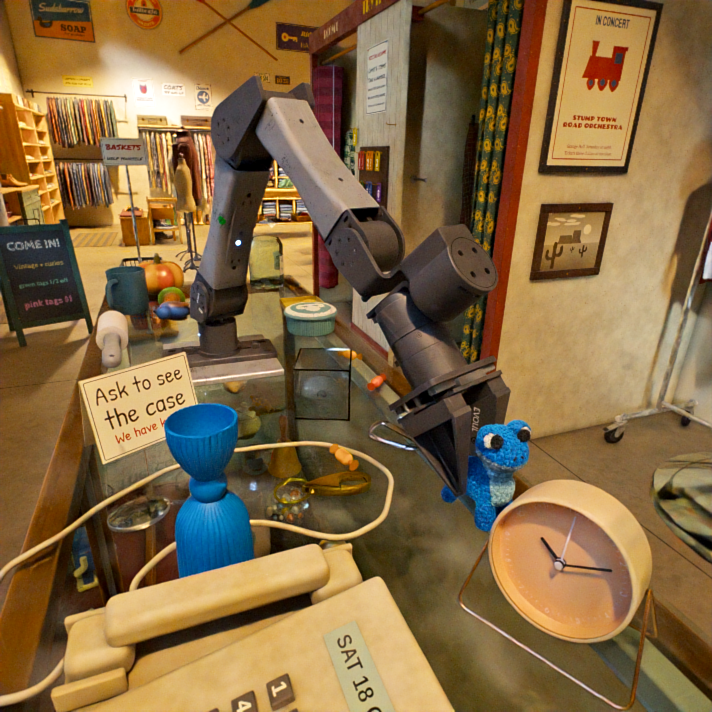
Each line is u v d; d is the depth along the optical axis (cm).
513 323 215.3
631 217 217.3
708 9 192.9
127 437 58.9
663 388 241.6
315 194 53.0
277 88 966.8
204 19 885.2
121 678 30.2
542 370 231.8
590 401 251.8
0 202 492.0
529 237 201.9
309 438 243.8
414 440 48.6
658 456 233.9
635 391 261.7
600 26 177.7
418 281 45.9
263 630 32.2
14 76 790.6
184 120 903.3
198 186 572.5
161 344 360.8
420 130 305.4
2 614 39.6
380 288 51.1
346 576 36.2
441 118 307.3
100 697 30.1
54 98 815.3
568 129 188.3
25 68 822.7
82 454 61.3
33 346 353.0
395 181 280.7
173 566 126.2
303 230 928.8
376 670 28.4
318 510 149.3
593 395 251.0
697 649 37.7
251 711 27.3
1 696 31.9
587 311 228.3
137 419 59.7
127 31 852.6
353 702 27.1
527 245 202.9
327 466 222.0
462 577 164.3
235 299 79.2
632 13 180.3
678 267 239.2
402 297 49.0
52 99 817.1
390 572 165.8
